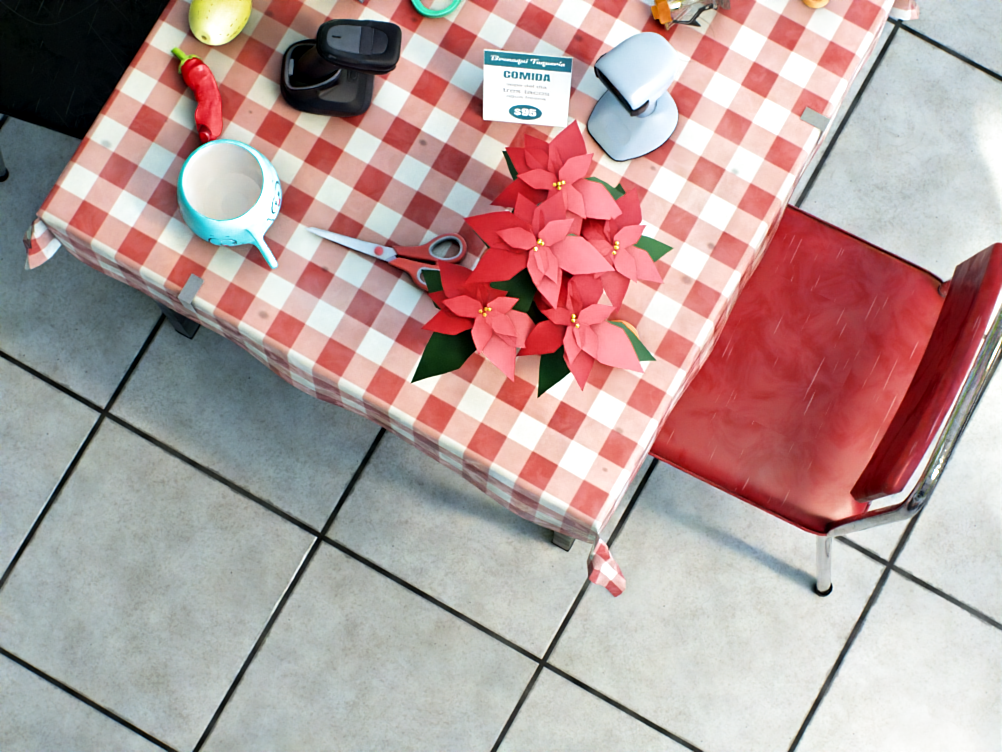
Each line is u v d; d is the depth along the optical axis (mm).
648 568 3202
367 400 2496
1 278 3292
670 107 2527
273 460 3236
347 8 2584
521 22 2579
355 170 2544
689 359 2499
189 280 2517
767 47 2573
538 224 2221
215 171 2511
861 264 2823
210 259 2524
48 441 3242
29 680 3173
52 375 3262
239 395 3255
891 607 3190
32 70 2878
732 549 3207
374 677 3172
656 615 3189
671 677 3171
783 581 3198
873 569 3201
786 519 2768
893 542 3209
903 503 2414
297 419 3248
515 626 3186
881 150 3327
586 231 2282
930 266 3291
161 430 3245
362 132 2553
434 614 3190
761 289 2815
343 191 2539
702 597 3194
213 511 3221
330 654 3179
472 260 2523
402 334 2505
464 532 3214
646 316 2509
